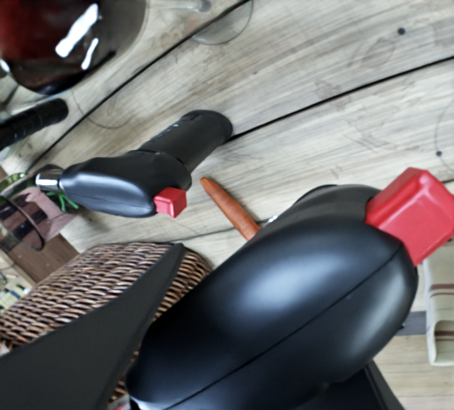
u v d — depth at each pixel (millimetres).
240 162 276
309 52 191
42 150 373
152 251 383
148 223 392
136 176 160
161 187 164
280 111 230
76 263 411
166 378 54
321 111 217
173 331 54
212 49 213
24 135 265
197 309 52
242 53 208
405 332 1025
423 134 197
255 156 266
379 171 231
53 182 176
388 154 219
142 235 416
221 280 51
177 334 53
